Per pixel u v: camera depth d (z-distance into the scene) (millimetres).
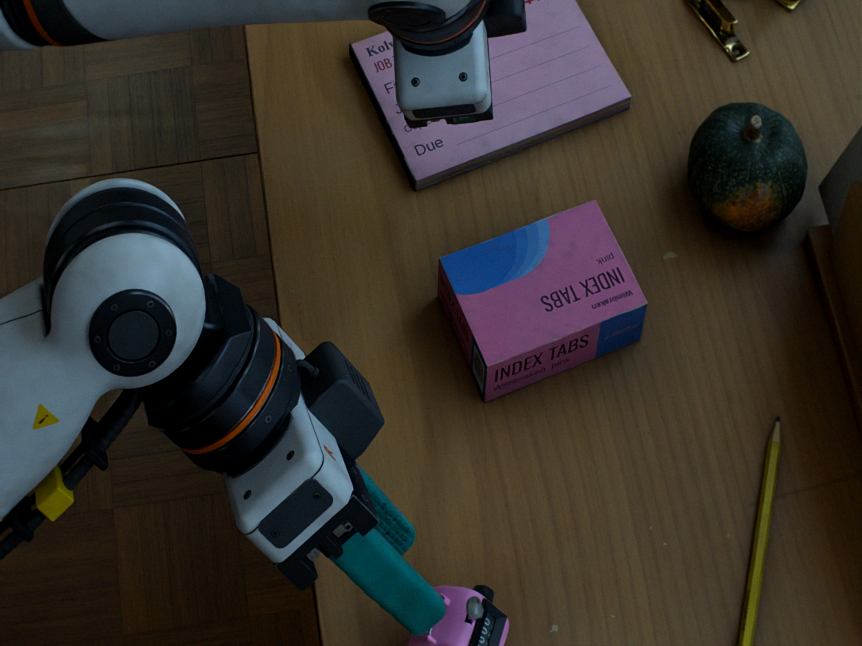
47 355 737
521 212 1073
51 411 741
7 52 2069
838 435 1000
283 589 1737
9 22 903
